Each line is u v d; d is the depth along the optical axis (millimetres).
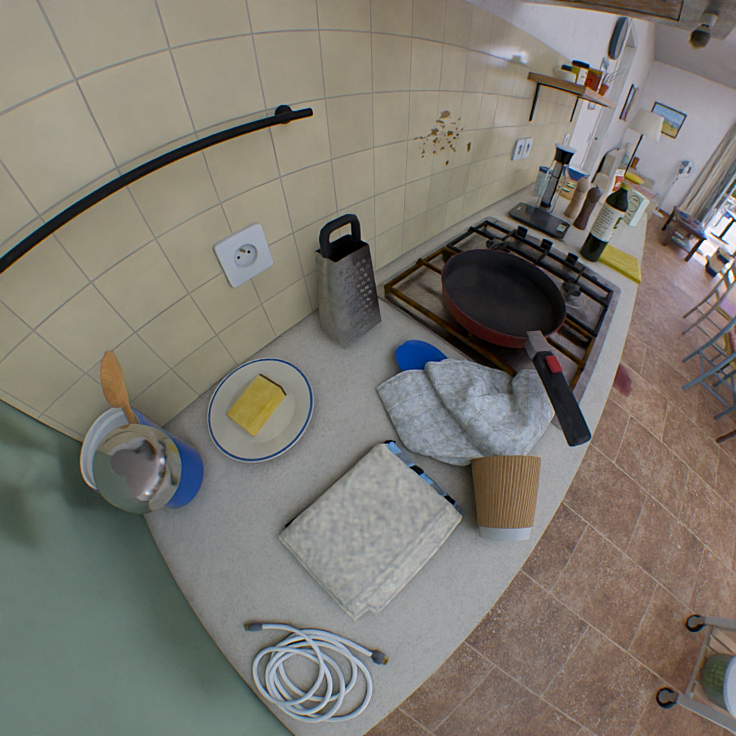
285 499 391
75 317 242
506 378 488
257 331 514
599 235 654
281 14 182
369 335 564
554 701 613
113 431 181
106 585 193
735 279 1147
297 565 337
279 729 190
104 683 104
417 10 260
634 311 1877
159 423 443
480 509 332
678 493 1052
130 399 369
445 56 360
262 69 224
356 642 277
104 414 295
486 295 553
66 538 186
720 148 1981
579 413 346
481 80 459
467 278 583
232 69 204
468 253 573
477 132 586
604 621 780
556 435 433
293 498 392
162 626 216
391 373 513
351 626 290
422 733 604
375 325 577
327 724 206
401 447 436
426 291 626
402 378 475
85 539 212
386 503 359
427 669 252
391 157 469
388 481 377
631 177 2928
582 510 1100
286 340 562
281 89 259
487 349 532
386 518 348
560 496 375
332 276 425
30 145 114
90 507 257
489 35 368
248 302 457
